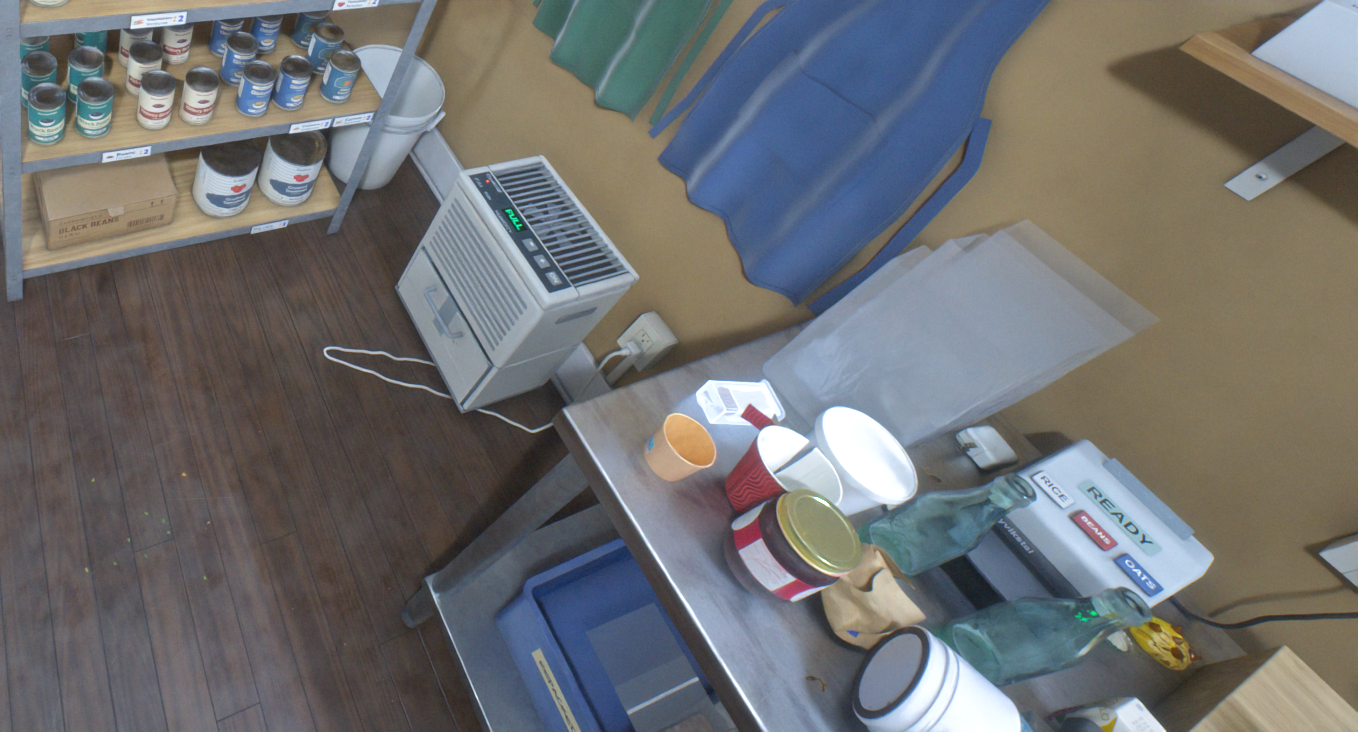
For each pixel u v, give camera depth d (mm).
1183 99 907
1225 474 899
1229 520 899
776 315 1389
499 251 1610
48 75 1586
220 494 1583
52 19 1317
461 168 2217
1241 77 720
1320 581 840
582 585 1388
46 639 1354
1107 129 969
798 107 1286
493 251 1626
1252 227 866
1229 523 899
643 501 892
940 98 1101
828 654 802
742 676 774
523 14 1943
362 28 2343
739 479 894
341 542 1553
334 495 1619
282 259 2054
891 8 1159
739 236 1407
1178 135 913
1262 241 860
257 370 1803
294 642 1412
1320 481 835
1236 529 894
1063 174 1011
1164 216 929
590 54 1707
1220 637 885
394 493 1643
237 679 1356
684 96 1530
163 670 1348
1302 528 849
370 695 1371
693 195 1463
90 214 1790
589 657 1304
